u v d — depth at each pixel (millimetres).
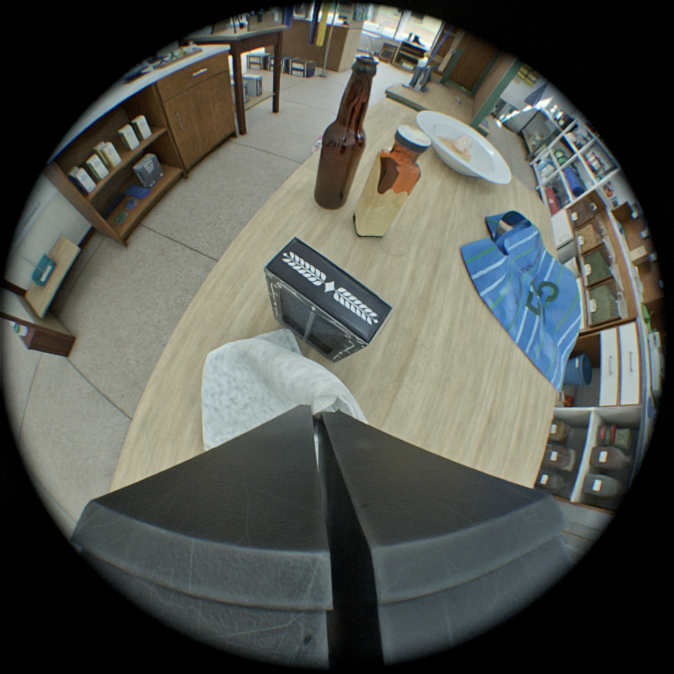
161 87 580
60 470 696
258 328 292
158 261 1110
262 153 1410
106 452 828
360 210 315
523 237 358
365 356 310
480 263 355
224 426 249
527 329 376
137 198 1062
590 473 776
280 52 976
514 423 334
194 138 1051
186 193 1233
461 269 378
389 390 306
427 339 333
